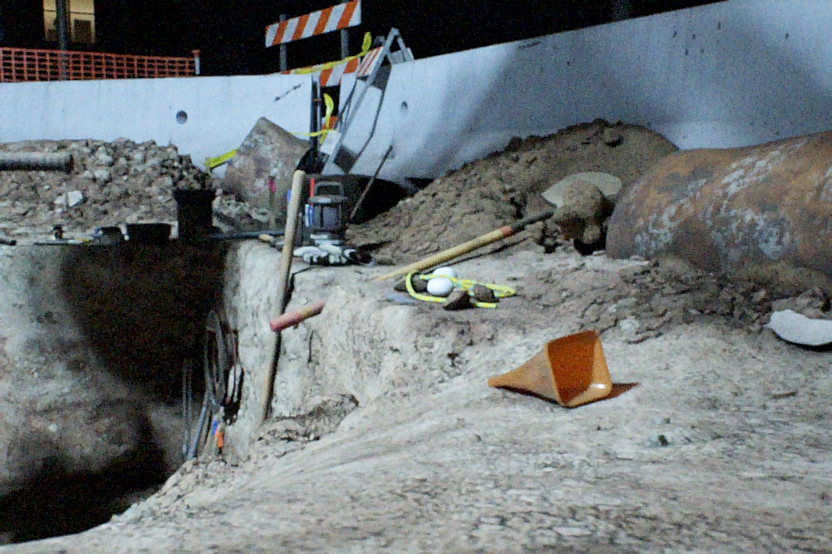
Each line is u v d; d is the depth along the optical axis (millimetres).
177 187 5168
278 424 1673
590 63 3894
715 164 2074
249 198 5651
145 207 4710
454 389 1491
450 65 4906
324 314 2246
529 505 547
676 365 1249
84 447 3793
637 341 1394
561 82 4063
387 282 2345
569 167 3300
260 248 3235
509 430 1012
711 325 1356
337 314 2182
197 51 8624
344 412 1713
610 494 587
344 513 542
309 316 2321
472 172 3547
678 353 1286
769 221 1776
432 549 438
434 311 1890
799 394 1066
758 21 3129
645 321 1469
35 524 3344
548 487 618
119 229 3898
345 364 2141
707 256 1943
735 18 3217
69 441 3788
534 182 3214
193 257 3789
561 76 4064
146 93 6614
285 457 1408
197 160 6348
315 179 4157
